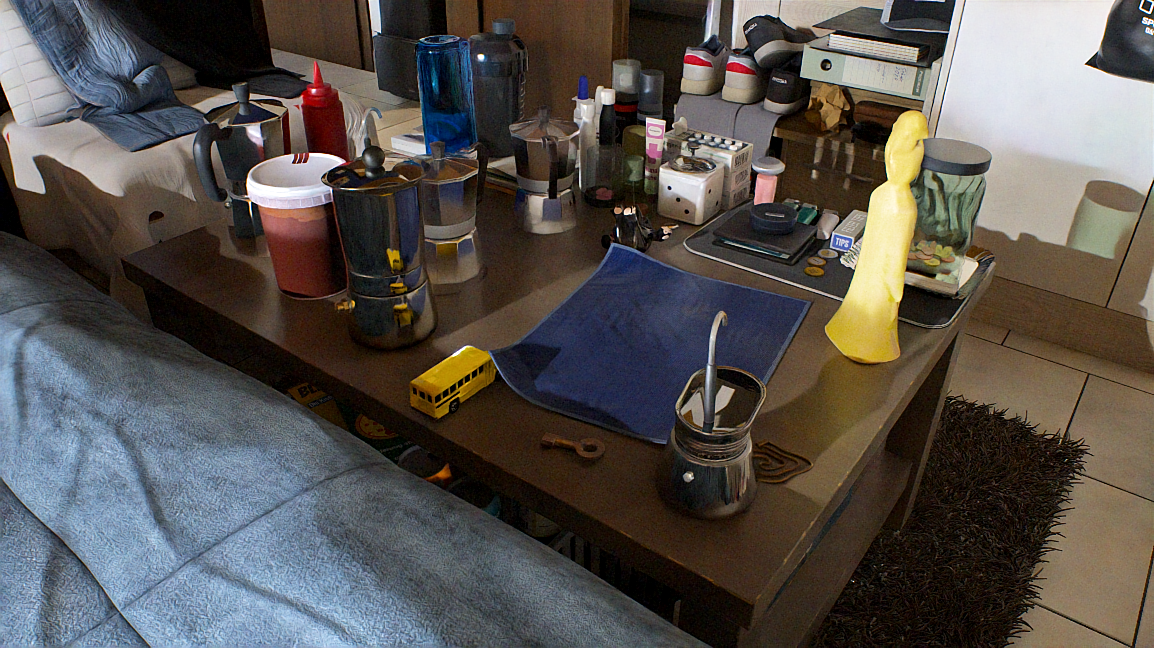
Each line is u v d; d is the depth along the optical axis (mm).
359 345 905
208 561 490
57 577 480
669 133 1252
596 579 502
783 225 1077
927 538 1260
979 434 1472
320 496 539
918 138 780
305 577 472
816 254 1092
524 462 746
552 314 959
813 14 2291
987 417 1500
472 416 802
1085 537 1281
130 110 1414
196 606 462
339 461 576
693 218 1166
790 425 794
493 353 835
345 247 848
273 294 998
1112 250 1609
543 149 1082
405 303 873
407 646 430
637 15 2493
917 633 1103
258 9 2132
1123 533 1287
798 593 1006
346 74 3488
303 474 558
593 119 1223
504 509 1031
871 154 2014
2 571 481
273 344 909
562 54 2355
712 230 1151
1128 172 1537
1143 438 1488
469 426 789
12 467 560
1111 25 1386
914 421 1185
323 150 1143
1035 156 1624
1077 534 1286
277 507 530
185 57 1513
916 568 1199
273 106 1031
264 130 1002
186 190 1319
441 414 789
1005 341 1763
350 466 574
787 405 821
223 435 597
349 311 889
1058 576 1214
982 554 1236
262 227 1060
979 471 1376
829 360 889
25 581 476
